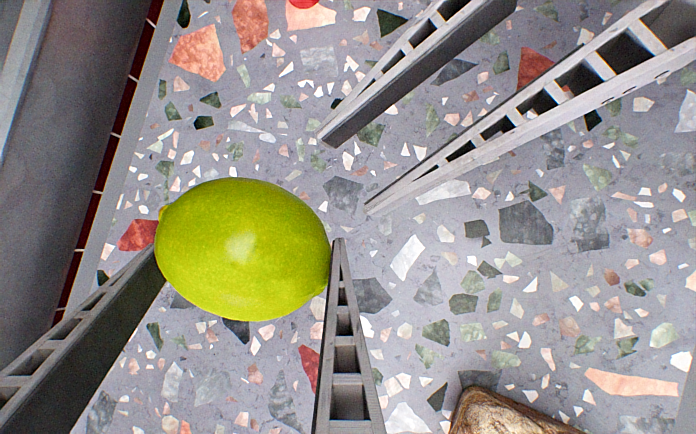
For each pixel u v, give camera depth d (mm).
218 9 559
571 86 126
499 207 466
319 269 145
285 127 525
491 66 483
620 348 430
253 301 134
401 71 128
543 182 460
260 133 530
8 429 89
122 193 561
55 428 102
